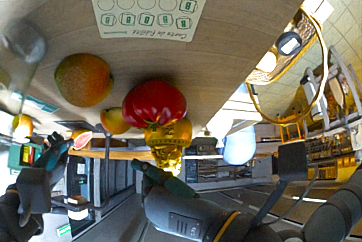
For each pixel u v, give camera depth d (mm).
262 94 1957
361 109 447
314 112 1246
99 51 124
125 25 97
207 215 126
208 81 191
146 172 184
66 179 1732
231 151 1334
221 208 134
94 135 538
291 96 1914
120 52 131
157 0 76
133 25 98
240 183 6877
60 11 63
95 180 2707
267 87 1743
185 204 138
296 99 1997
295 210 2241
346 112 1286
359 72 697
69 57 117
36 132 496
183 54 140
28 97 180
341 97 754
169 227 139
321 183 3009
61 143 182
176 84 200
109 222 2585
